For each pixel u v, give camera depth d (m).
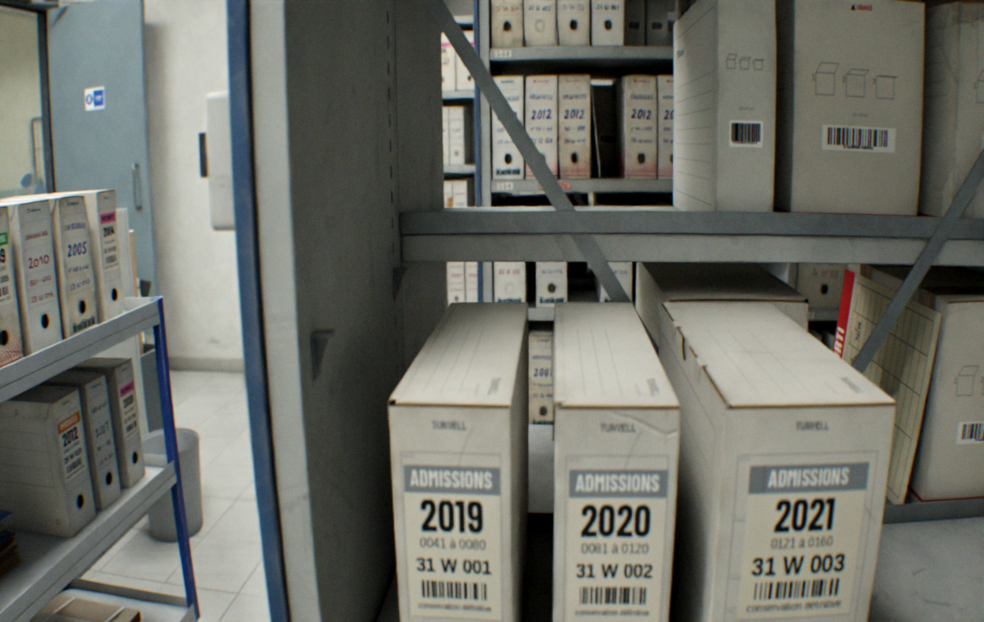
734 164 0.825
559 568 0.538
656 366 0.598
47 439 1.305
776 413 0.501
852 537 0.511
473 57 0.819
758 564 0.522
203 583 2.199
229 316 4.358
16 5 3.712
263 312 0.516
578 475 0.524
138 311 1.513
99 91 3.981
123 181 4.062
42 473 1.321
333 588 0.593
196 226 4.280
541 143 2.059
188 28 4.073
